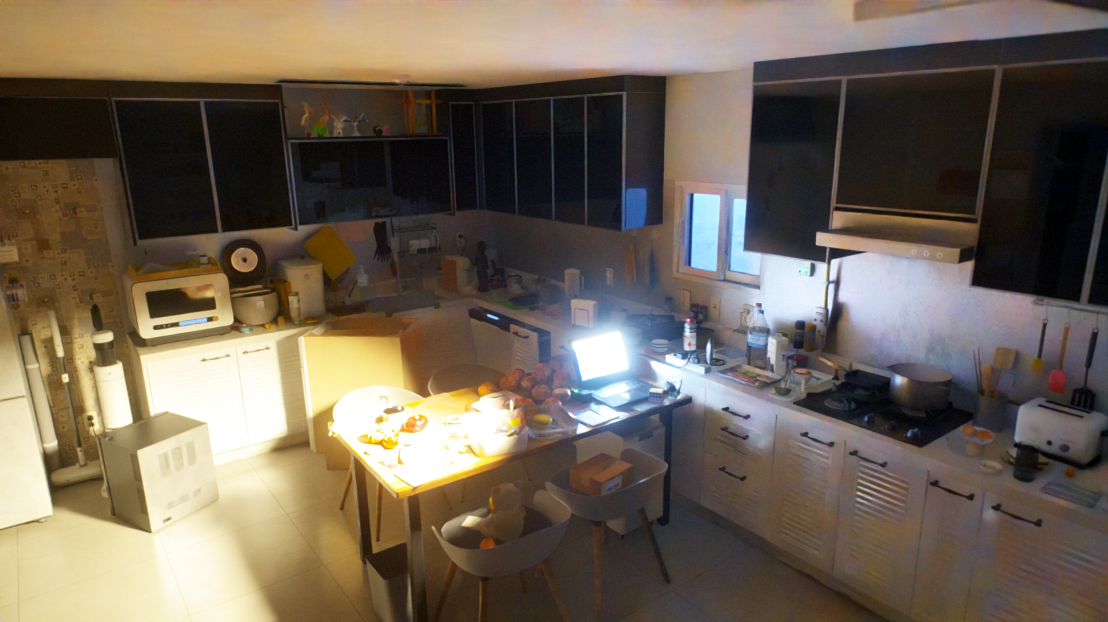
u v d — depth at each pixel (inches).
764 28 85.59
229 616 122.39
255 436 179.72
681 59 124.12
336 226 202.30
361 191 193.17
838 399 124.18
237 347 172.66
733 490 139.94
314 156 183.70
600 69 143.21
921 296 126.11
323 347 166.01
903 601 114.09
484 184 213.16
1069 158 93.86
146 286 160.90
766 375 140.63
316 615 122.27
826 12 74.01
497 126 202.19
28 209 160.82
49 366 169.22
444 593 115.72
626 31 86.37
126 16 70.50
